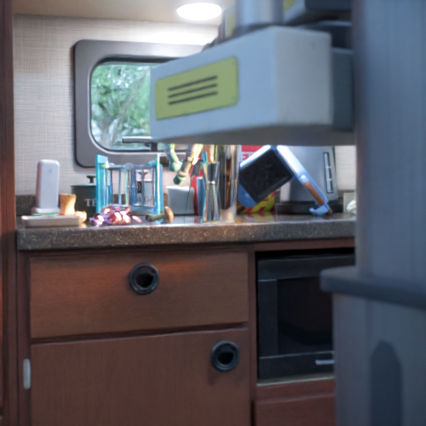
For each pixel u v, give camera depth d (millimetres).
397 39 589
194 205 1726
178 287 1327
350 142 869
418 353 541
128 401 1296
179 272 1328
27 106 1811
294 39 597
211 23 1941
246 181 1697
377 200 611
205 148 1442
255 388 1392
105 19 1874
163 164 1580
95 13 1809
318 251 1557
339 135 733
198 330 1349
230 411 1354
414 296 541
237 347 1358
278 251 1570
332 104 685
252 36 613
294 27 795
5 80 1259
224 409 1351
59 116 1835
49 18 1831
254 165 1673
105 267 1287
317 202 1510
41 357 1251
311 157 1722
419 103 569
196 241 1314
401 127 586
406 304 549
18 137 1804
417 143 571
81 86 1844
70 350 1266
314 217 1499
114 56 1893
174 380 1322
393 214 594
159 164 1481
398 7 588
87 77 1849
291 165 1567
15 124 1802
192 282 1335
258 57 605
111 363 1288
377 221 611
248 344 1368
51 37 1832
